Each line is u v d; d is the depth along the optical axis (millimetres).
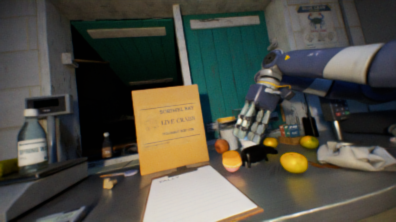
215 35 1110
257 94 408
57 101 666
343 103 606
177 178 459
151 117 597
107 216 324
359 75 259
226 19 1117
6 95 725
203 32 1099
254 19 1151
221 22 1109
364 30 1063
